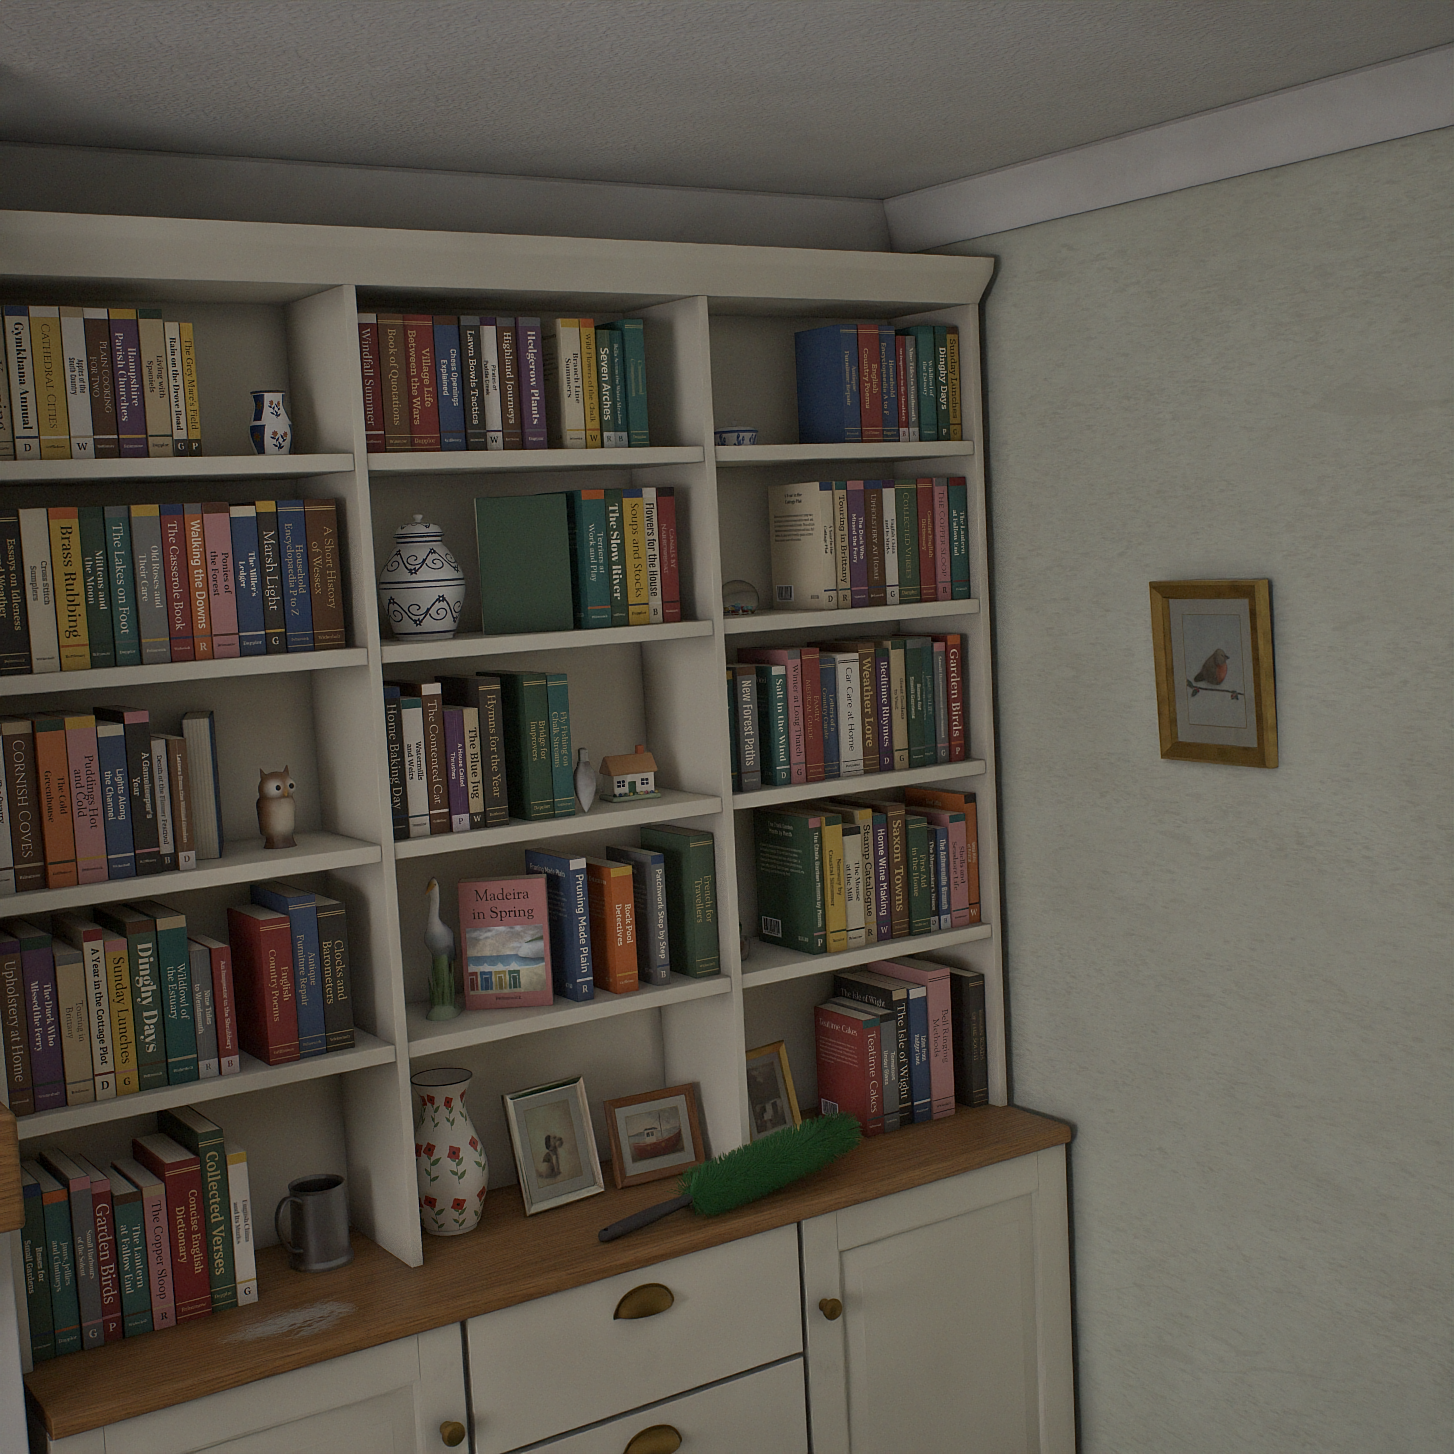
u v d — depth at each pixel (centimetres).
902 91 253.1
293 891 272.7
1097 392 309.1
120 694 272.7
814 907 318.7
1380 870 272.5
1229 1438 307.8
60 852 249.3
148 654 254.1
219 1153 264.5
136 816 254.8
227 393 278.8
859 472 343.2
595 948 303.1
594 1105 320.2
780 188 320.1
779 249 298.1
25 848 247.9
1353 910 277.1
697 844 305.1
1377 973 274.7
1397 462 263.4
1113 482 308.1
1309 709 280.1
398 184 288.4
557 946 298.7
